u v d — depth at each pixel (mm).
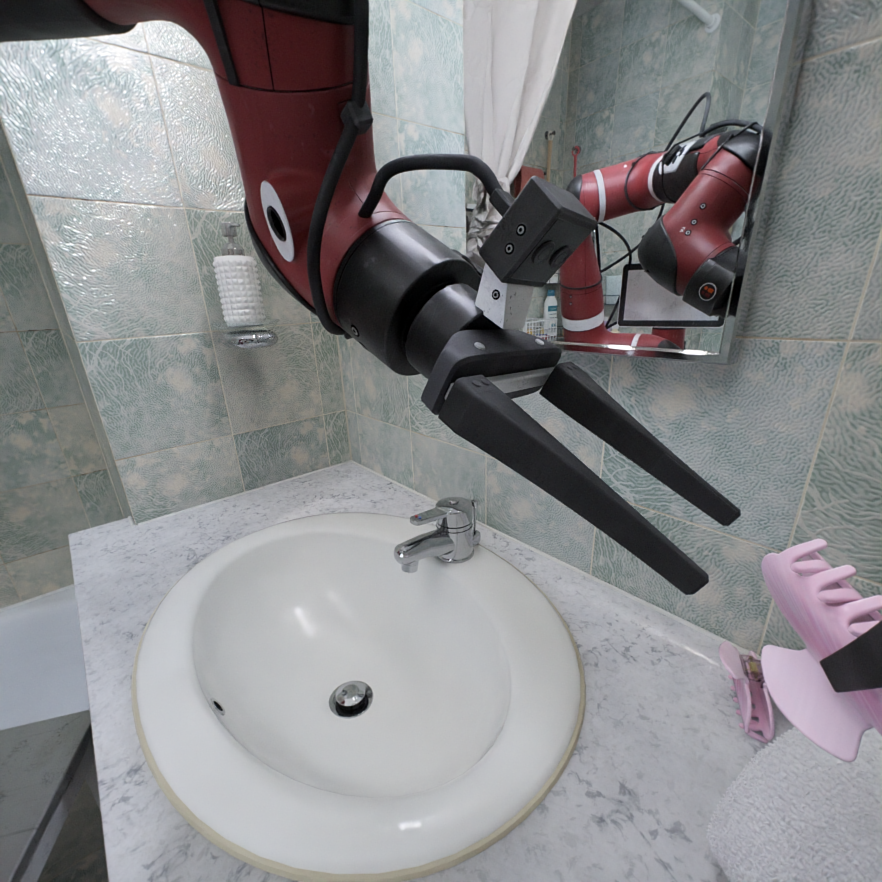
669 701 435
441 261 246
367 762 516
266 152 248
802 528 421
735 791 295
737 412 437
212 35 211
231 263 724
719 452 459
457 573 634
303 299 309
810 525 416
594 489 183
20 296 1135
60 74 632
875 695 161
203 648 558
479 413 197
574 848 325
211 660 561
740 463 447
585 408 266
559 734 397
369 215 263
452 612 630
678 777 368
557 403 277
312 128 239
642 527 177
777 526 437
